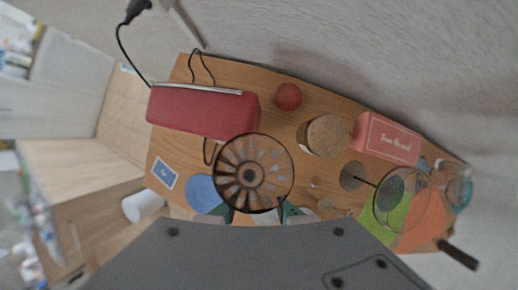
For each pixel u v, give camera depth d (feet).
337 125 0.658
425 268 1.269
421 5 0.199
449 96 0.412
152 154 1.071
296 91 0.825
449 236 0.790
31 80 1.410
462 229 0.998
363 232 0.178
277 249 0.170
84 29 0.777
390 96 0.746
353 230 0.189
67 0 0.359
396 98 0.727
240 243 0.182
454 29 0.182
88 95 3.429
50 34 1.485
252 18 0.576
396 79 0.569
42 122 1.974
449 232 0.805
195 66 1.051
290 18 0.511
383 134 0.789
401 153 0.777
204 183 1.009
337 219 0.231
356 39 0.475
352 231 0.187
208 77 1.043
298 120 1.004
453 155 0.963
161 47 1.124
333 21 0.439
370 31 0.398
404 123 0.988
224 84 1.035
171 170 1.055
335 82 0.934
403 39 0.341
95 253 4.203
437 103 0.515
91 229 1.879
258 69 1.022
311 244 0.174
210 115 0.610
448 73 0.321
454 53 0.240
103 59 3.546
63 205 1.297
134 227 4.084
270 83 1.016
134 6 0.338
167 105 0.624
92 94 3.586
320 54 0.697
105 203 2.335
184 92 0.619
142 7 0.363
